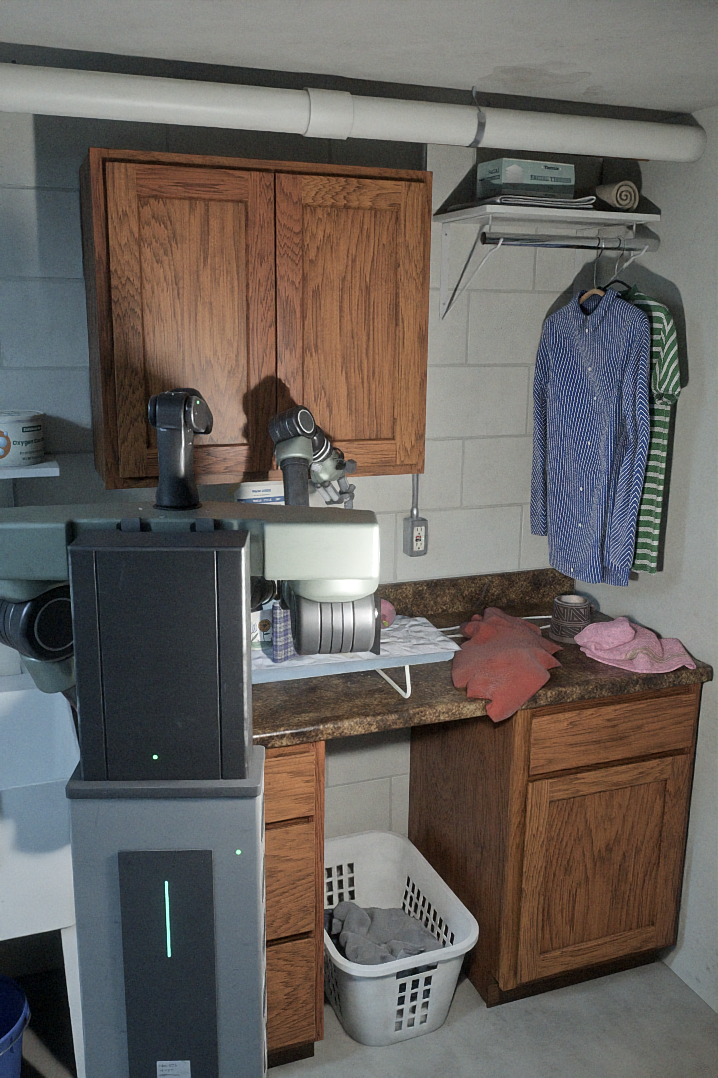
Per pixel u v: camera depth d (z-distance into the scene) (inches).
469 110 80.90
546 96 85.32
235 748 48.22
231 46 70.63
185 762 48.27
